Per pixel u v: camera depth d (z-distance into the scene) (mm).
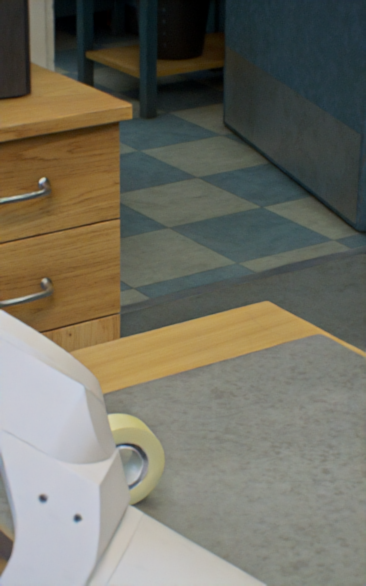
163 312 3568
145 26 4902
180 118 5026
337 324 3516
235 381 1135
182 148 4728
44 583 398
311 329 1352
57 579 399
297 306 3609
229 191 4362
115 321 2632
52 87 2573
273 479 1002
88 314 2595
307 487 993
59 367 414
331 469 1015
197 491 987
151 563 409
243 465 1019
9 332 411
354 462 1024
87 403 409
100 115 2457
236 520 955
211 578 414
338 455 1033
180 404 1100
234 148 4734
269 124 4566
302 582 893
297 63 4318
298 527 948
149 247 3951
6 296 2492
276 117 4508
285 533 942
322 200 4257
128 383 1249
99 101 2497
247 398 1110
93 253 2560
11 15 2451
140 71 4980
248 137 4744
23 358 409
